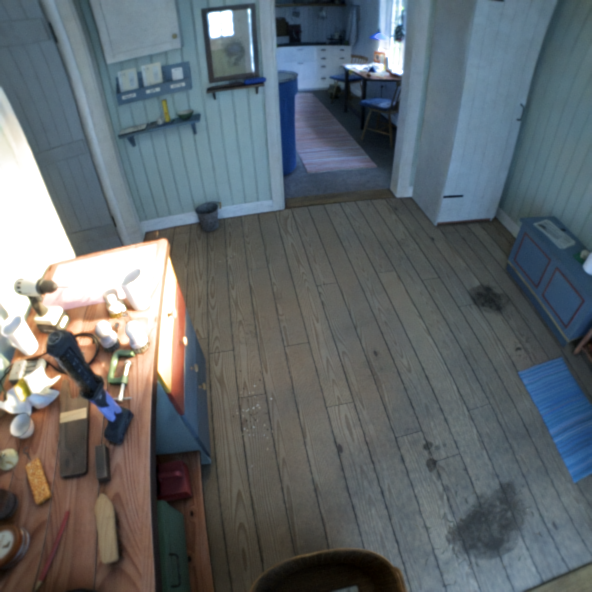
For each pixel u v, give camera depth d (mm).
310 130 4446
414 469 1544
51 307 1019
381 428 1701
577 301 1791
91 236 2579
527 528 1272
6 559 543
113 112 2152
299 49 5417
